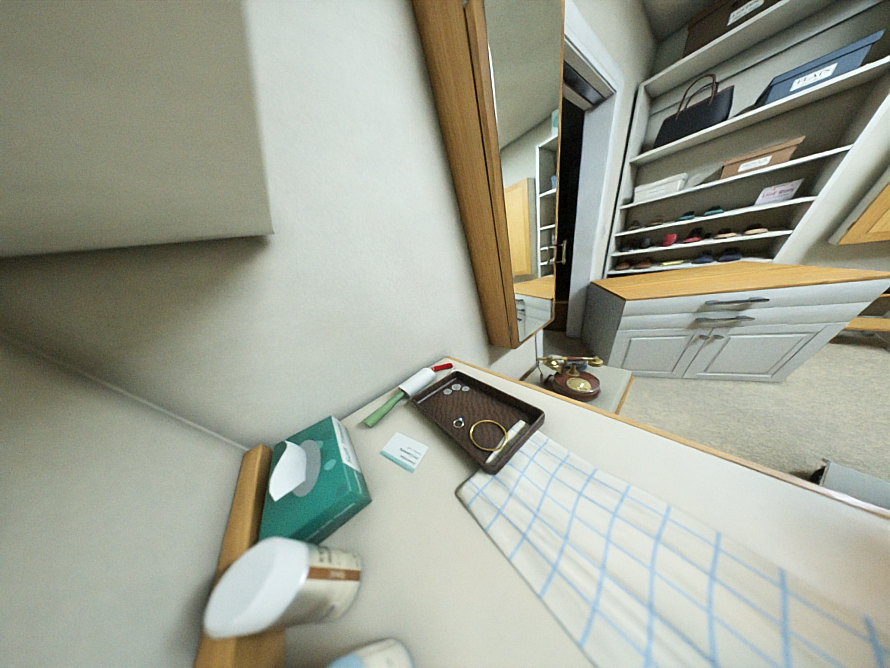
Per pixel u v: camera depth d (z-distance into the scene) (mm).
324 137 321
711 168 1231
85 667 121
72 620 128
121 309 245
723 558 173
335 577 185
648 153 1179
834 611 142
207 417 323
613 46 815
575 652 150
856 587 150
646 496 222
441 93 399
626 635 151
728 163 1033
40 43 63
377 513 266
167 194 152
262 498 281
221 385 324
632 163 1296
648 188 1263
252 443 375
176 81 82
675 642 145
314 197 334
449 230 535
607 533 202
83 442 195
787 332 881
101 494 179
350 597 195
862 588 149
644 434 286
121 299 243
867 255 1079
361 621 185
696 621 150
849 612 141
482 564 202
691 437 879
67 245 193
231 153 126
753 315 880
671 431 920
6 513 136
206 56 76
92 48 67
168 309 268
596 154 1094
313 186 329
